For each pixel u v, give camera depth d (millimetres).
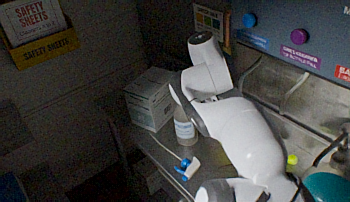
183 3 1406
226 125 597
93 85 1845
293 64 912
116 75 1913
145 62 2004
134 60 1945
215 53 814
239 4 960
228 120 598
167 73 1356
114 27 1759
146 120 1332
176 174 1156
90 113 1922
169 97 1352
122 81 1961
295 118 1172
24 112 1660
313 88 1041
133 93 1271
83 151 2021
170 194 1253
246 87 1320
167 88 1318
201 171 1154
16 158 1753
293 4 808
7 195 1586
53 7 1442
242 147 539
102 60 1807
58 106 1767
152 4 1627
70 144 1934
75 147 1968
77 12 1594
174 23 1541
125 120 1435
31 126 1721
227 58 817
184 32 1507
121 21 1769
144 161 1878
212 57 810
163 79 1322
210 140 1274
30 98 1646
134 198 2069
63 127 1849
